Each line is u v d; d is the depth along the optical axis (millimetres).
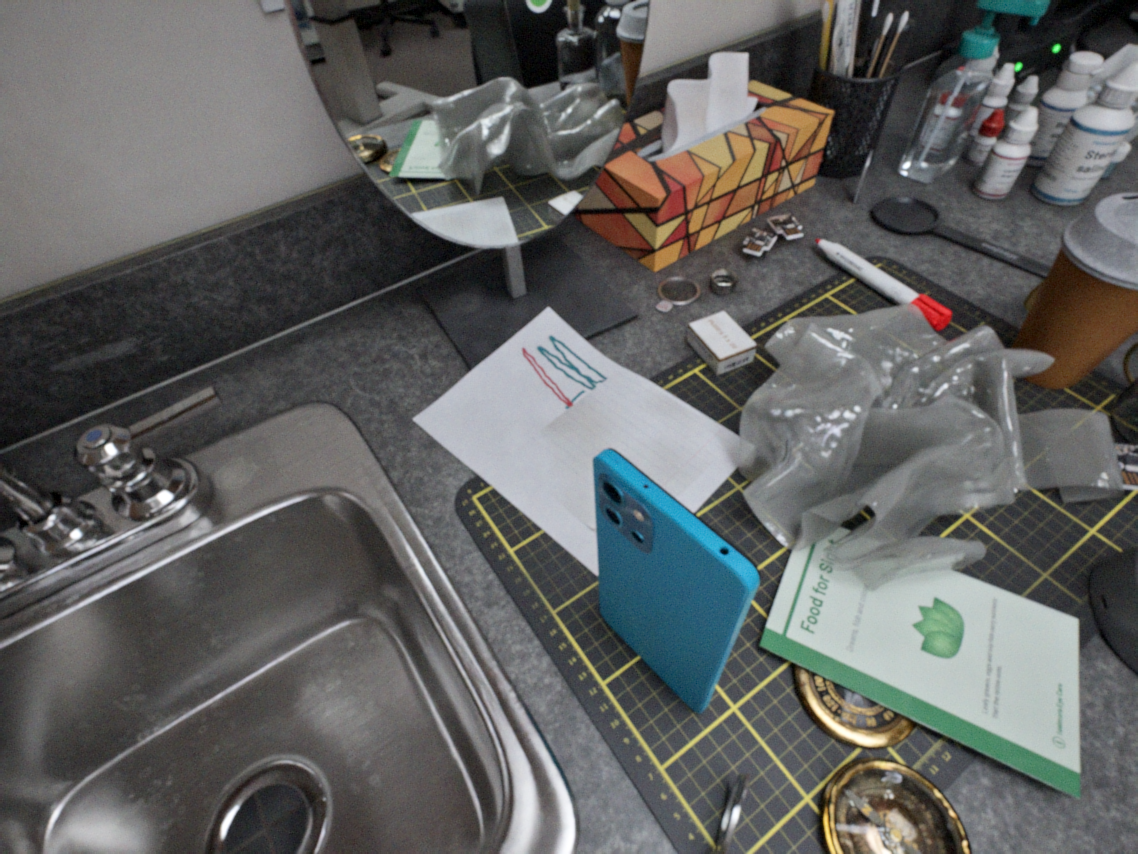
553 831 295
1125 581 332
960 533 381
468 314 536
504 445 445
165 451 463
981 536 379
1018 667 325
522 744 320
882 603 351
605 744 320
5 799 422
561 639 353
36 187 400
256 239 479
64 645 397
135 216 440
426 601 373
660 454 431
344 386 496
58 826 440
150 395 502
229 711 485
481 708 333
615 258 586
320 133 475
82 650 407
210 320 498
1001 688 318
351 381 500
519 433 452
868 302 521
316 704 486
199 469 429
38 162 392
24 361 441
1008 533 380
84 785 455
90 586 392
